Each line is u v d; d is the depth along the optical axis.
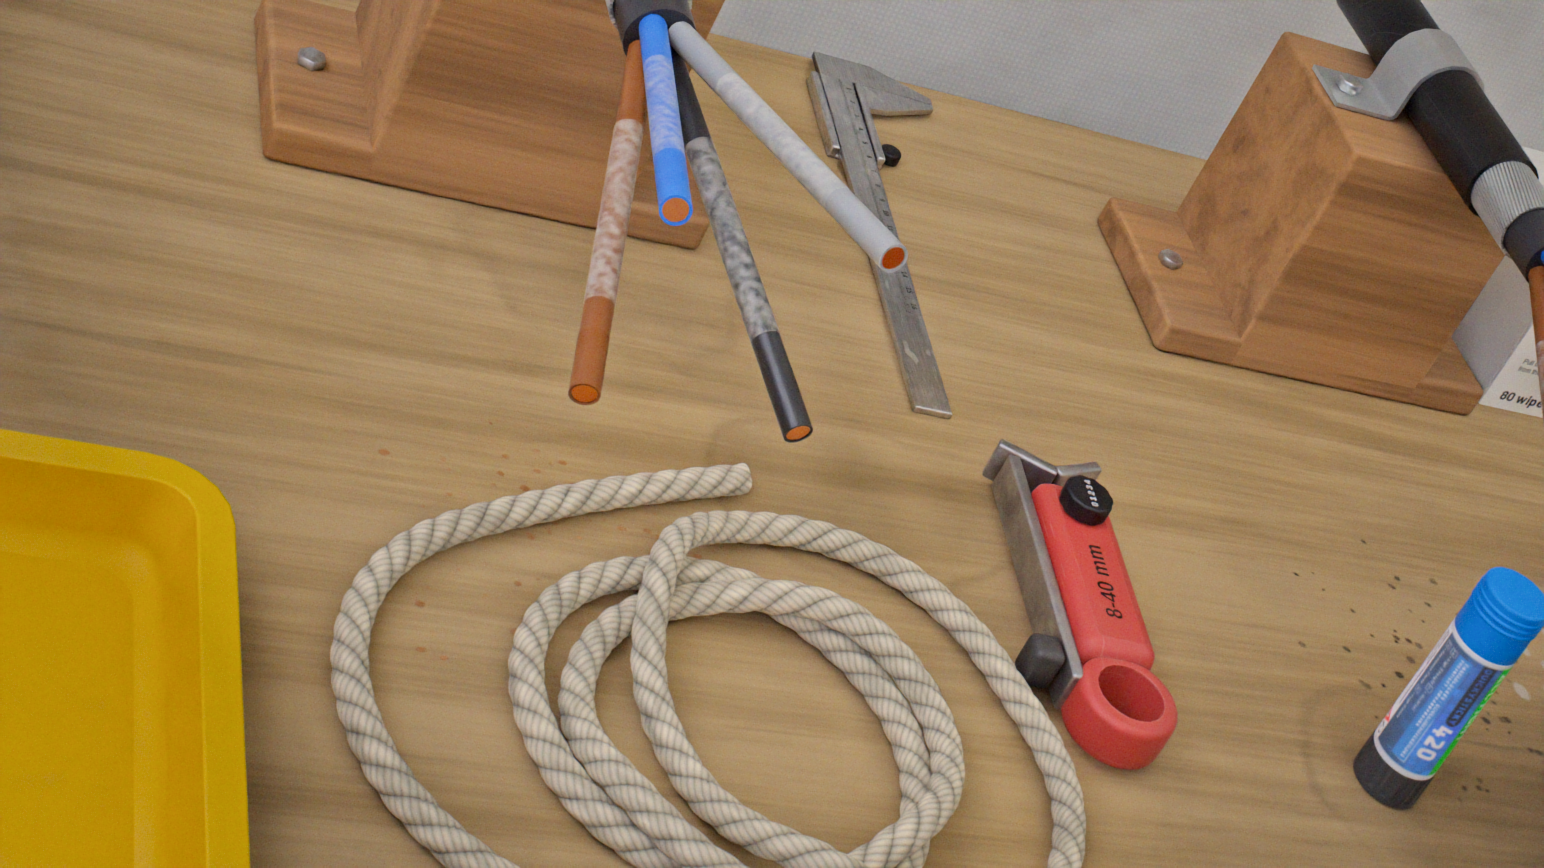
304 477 0.832
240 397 0.848
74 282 0.857
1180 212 1.207
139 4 1.001
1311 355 1.158
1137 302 1.152
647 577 0.836
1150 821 0.880
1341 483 1.112
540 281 0.973
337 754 0.746
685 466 0.922
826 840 0.805
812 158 0.803
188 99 0.966
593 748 0.771
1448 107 1.114
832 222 1.099
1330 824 0.922
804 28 1.277
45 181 0.892
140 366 0.839
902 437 0.996
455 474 0.865
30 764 0.691
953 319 1.080
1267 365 1.154
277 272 0.908
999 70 1.323
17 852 0.667
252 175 0.946
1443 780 0.973
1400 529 1.103
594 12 0.960
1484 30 1.397
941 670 0.895
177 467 0.766
